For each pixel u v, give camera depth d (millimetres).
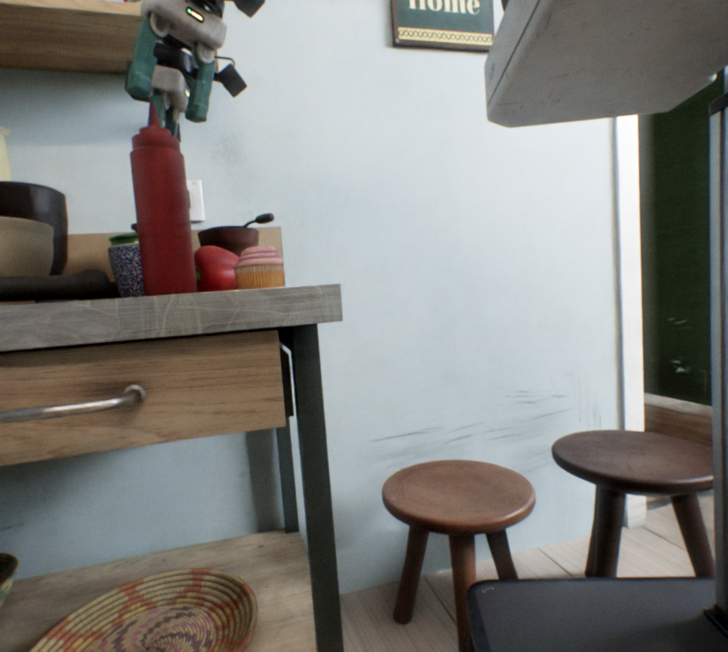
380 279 1067
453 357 1126
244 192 979
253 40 964
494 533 904
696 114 2129
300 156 1004
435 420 1125
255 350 478
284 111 989
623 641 576
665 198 2315
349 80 1021
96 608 746
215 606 754
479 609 651
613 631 593
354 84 1024
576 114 624
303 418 513
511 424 1180
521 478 891
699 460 845
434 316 1107
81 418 440
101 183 909
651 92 569
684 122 2186
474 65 1094
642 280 2491
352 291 1052
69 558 937
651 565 1114
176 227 479
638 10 394
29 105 871
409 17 1032
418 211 1080
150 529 973
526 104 577
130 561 934
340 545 1083
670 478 775
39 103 874
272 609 755
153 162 466
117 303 428
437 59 1069
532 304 1174
